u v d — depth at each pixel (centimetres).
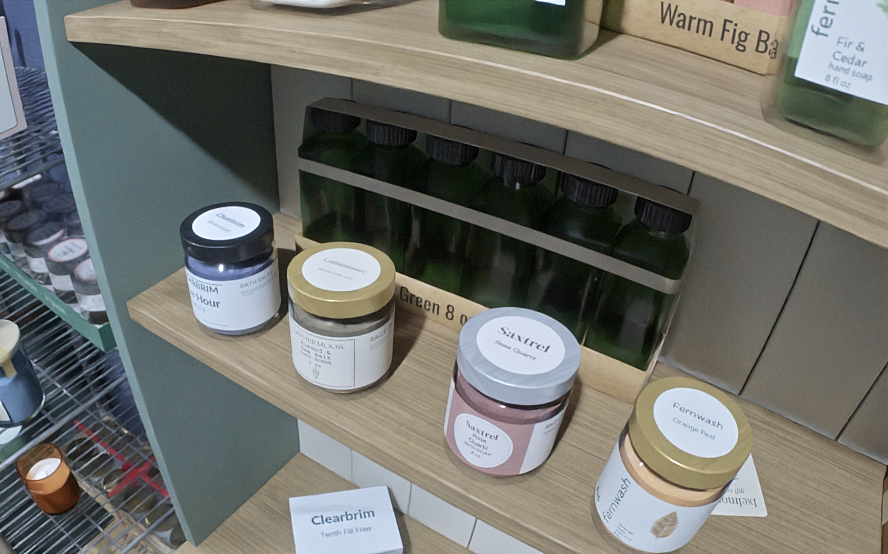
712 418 29.3
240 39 28.7
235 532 81.6
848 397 36.2
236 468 80.0
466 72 22.6
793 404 39.8
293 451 91.3
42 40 37.9
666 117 18.6
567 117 21.1
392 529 74.1
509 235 42.0
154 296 54.0
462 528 77.0
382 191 46.8
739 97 20.9
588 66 22.2
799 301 36.0
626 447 31.6
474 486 37.6
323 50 26.2
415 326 50.3
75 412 64.4
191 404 67.1
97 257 49.6
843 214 15.9
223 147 55.7
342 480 88.7
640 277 37.3
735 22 24.6
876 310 32.0
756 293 38.2
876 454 36.2
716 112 18.7
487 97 22.7
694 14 25.8
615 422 41.4
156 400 62.1
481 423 34.6
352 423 42.1
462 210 43.3
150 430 64.0
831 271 33.3
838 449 37.5
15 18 86.1
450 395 37.2
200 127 52.4
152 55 44.9
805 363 37.7
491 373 32.6
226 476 78.8
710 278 40.2
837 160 16.2
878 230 15.2
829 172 15.6
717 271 39.5
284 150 60.8
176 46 31.8
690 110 18.6
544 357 33.5
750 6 23.8
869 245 30.6
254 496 86.5
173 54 46.5
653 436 28.6
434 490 39.1
